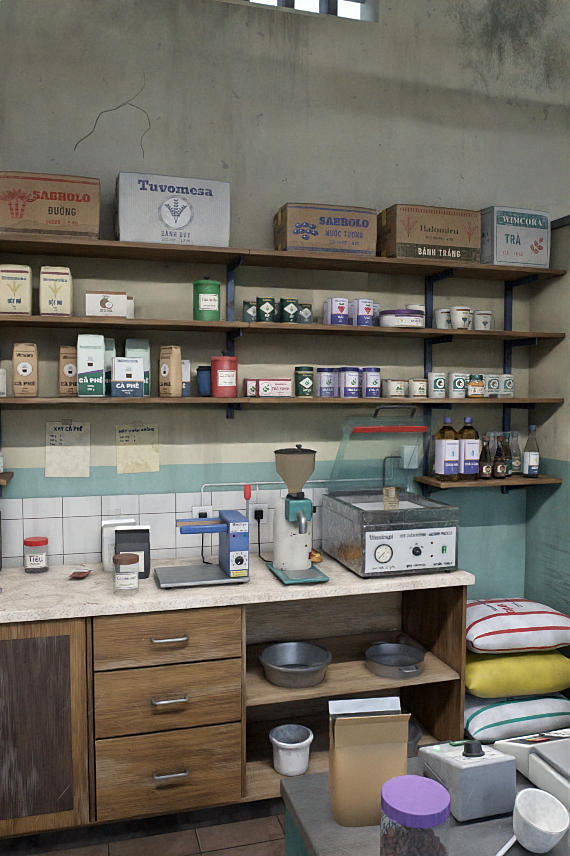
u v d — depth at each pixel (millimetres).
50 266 2654
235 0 2806
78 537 2717
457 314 2906
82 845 2272
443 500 3175
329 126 2943
